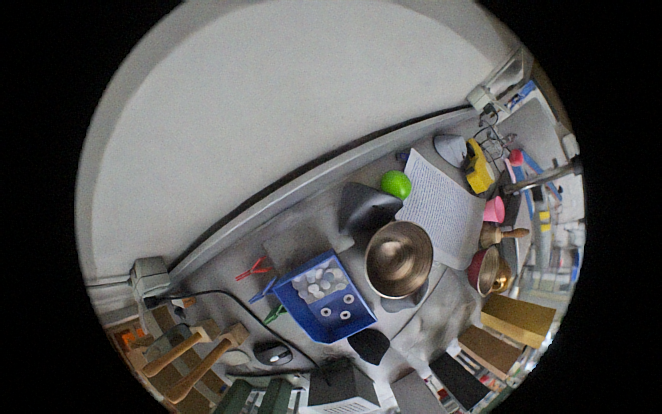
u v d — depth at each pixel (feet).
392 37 0.177
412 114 0.736
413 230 0.682
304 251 0.844
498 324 0.445
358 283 0.823
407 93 0.490
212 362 0.327
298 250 0.844
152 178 0.184
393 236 0.784
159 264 0.416
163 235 0.376
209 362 0.309
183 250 0.632
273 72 0.207
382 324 0.780
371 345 0.629
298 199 0.819
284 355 0.669
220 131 0.268
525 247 0.583
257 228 0.855
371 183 0.905
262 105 0.282
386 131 0.837
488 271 0.676
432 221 0.878
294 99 0.320
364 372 0.702
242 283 0.803
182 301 0.595
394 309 0.723
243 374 0.644
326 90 0.338
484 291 0.586
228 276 0.805
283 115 0.357
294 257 0.838
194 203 0.418
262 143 0.417
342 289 0.781
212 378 0.577
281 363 0.631
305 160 0.694
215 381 0.567
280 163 0.593
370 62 0.272
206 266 0.805
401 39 0.183
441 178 0.924
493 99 0.482
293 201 0.800
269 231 0.855
